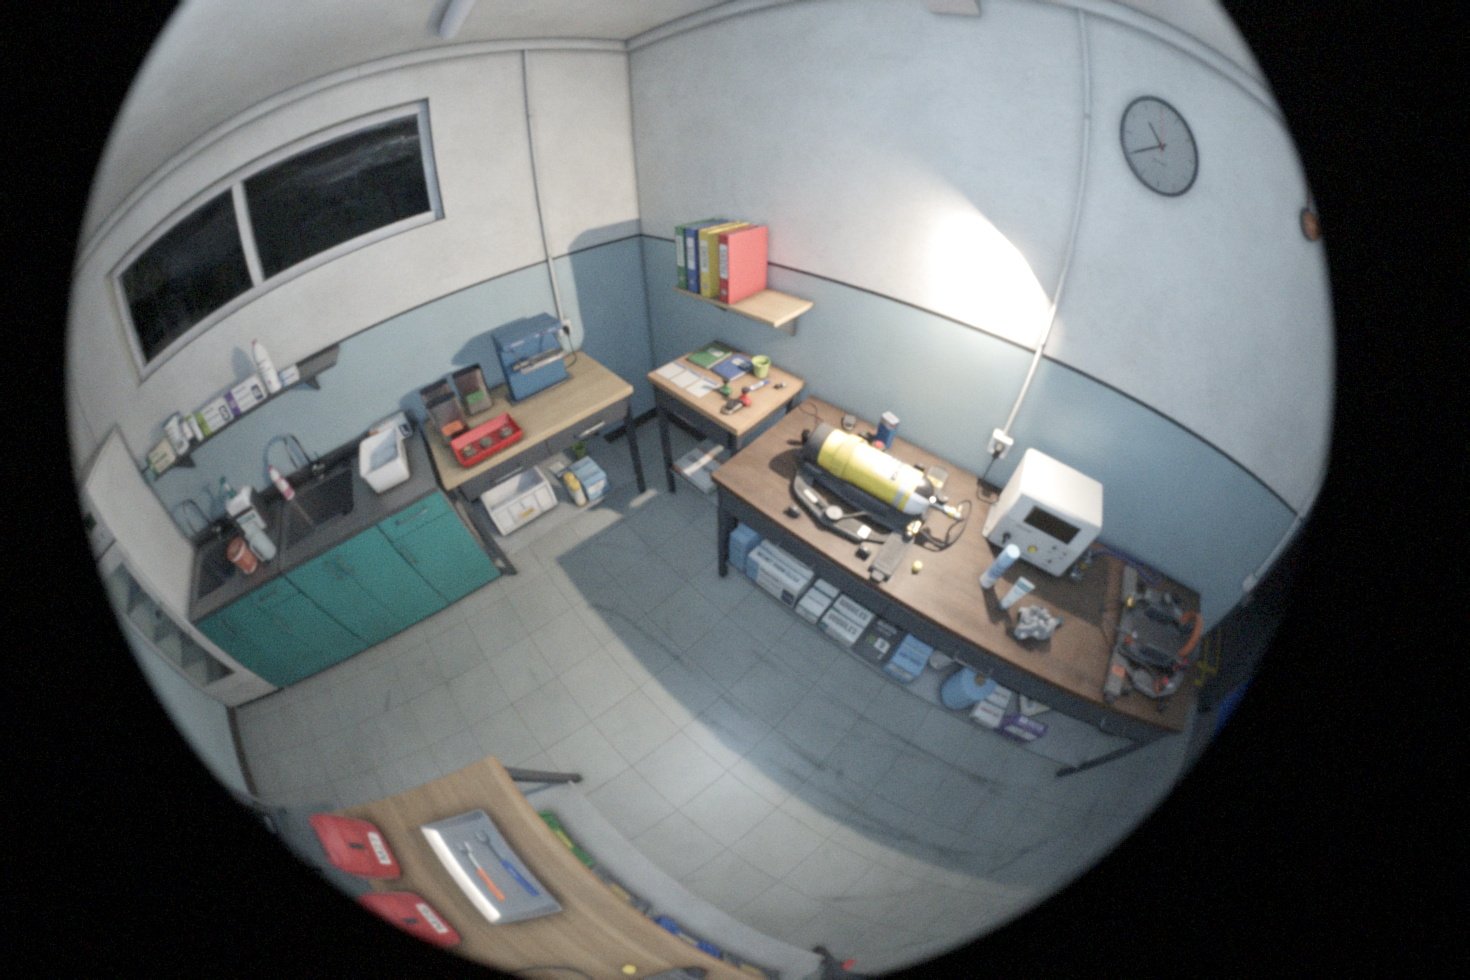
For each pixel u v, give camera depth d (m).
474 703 1.244
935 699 1.081
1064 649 0.647
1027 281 0.993
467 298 1.837
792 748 1.140
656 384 2.029
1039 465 1.017
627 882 0.475
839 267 1.559
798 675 1.466
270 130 0.719
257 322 0.991
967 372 1.292
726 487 1.491
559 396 2.035
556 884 0.257
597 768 1.060
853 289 1.551
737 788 0.988
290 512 1.141
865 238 1.414
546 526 2.075
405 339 1.650
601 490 2.287
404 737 0.938
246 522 0.894
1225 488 0.390
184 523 0.603
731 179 1.771
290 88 0.682
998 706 0.906
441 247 1.633
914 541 1.177
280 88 0.620
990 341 1.177
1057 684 0.560
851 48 1.061
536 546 2.159
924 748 0.988
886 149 1.183
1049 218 0.850
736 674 1.501
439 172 1.470
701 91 1.640
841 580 1.189
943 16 0.758
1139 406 0.747
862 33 0.997
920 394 1.490
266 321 1.031
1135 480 0.786
